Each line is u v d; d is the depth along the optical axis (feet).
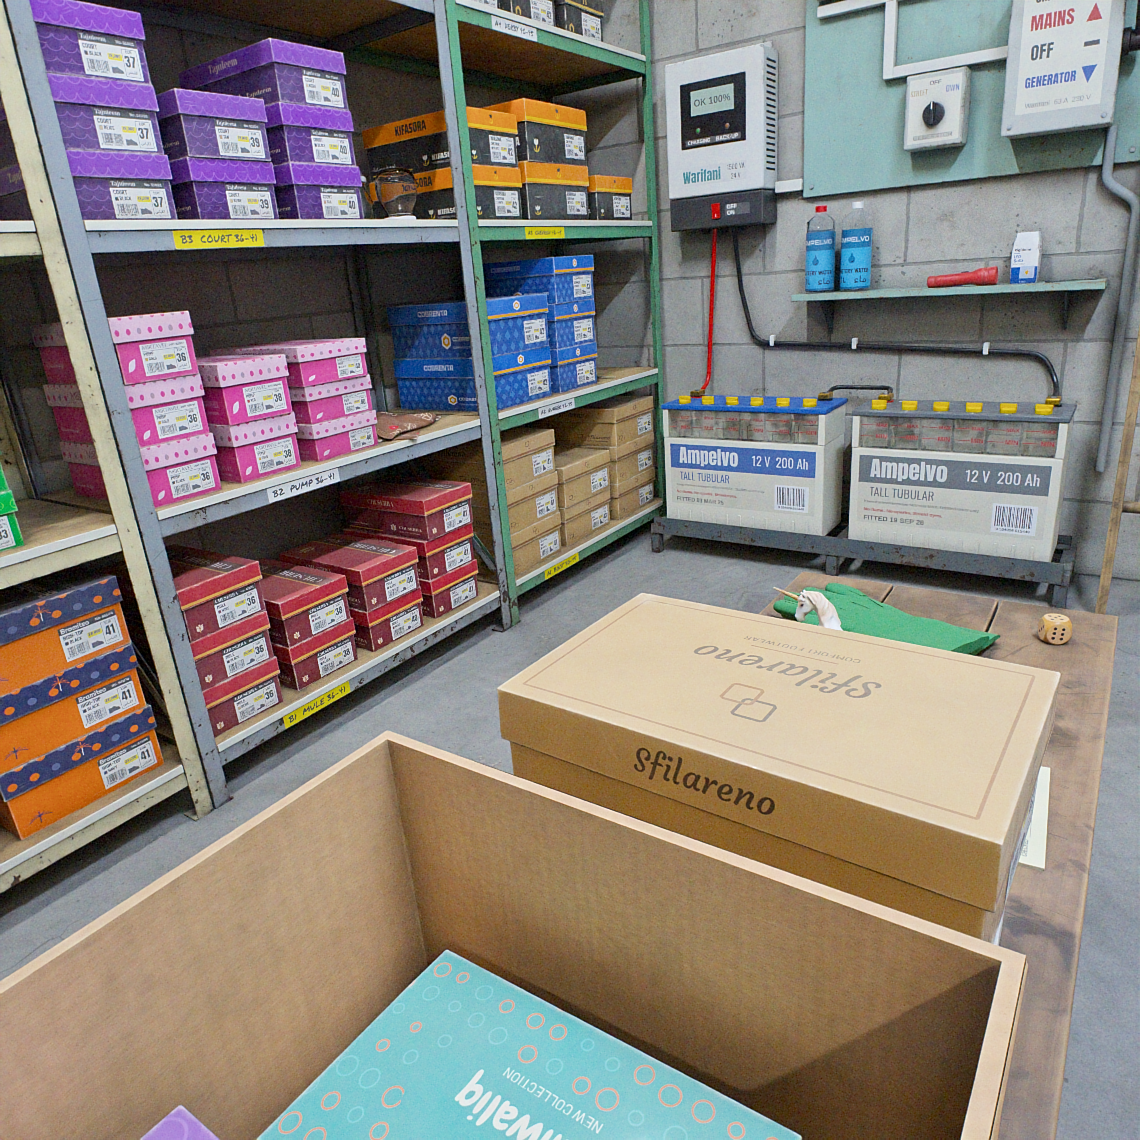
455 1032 1.405
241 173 4.600
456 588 6.595
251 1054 1.494
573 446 8.584
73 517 4.395
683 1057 1.469
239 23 5.617
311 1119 1.273
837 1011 1.226
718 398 8.261
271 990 1.514
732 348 8.451
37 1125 1.179
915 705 1.578
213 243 4.430
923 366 7.457
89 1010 1.224
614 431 8.260
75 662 4.211
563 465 7.716
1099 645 3.163
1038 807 2.279
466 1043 1.383
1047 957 1.811
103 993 1.239
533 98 8.402
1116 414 6.719
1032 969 1.785
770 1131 1.201
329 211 5.114
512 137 6.402
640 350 9.070
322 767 5.270
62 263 3.816
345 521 7.120
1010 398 7.134
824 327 7.851
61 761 4.213
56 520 4.362
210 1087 1.427
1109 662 3.032
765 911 1.244
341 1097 1.305
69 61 3.788
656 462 9.422
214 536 6.098
